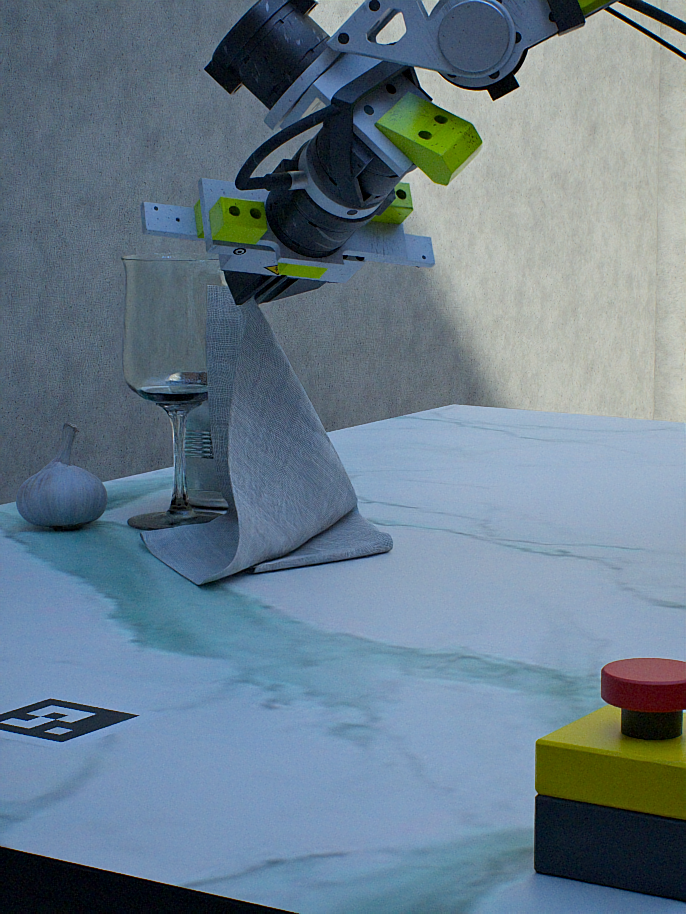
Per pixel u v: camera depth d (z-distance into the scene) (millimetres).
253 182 1371
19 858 923
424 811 973
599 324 2937
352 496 1592
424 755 1057
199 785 1011
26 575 1460
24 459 2018
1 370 1983
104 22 2061
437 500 1734
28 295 2005
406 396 2552
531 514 1674
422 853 919
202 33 2184
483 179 2657
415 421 2162
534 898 866
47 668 1220
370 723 1112
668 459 1931
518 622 1327
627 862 872
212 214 1416
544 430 2102
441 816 967
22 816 967
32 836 940
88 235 2067
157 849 924
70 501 1594
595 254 2912
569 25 1324
